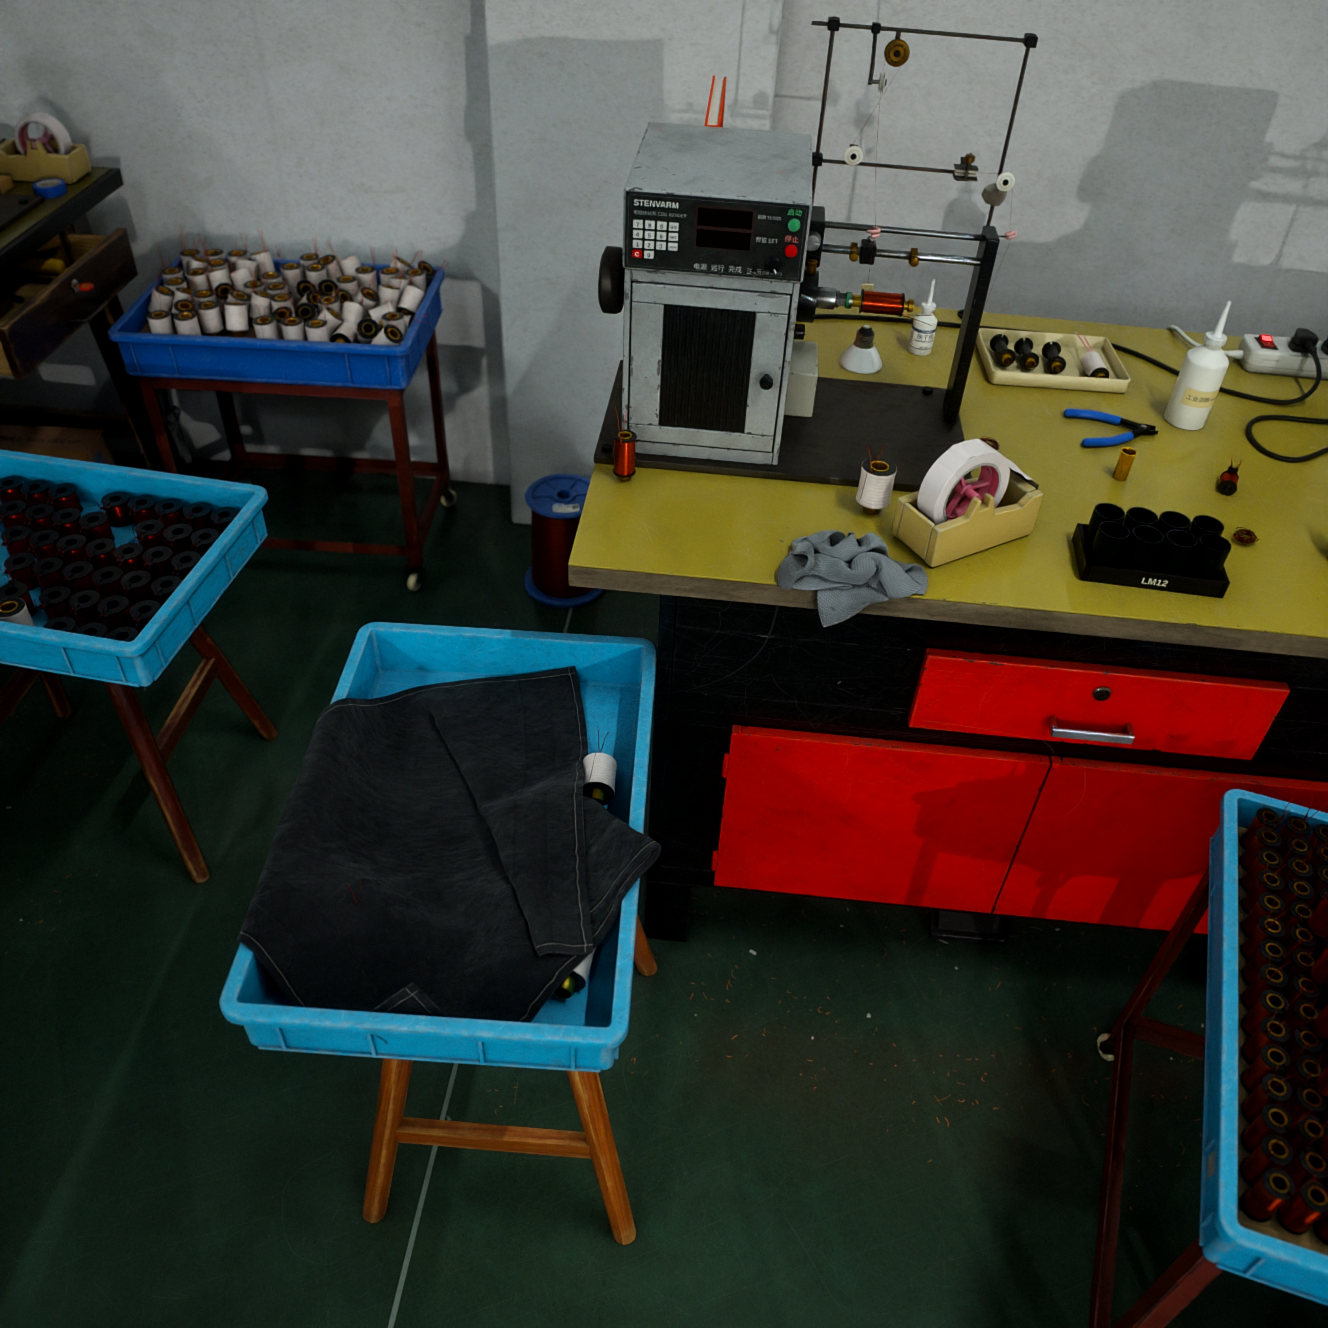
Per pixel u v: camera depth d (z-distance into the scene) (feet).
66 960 5.611
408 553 7.721
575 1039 3.292
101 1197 4.760
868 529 4.315
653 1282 4.624
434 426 8.264
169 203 7.657
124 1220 4.695
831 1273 4.680
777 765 4.823
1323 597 4.131
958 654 4.349
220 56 6.980
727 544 4.201
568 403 7.836
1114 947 5.960
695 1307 4.559
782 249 3.946
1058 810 4.848
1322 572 4.250
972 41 6.542
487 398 8.461
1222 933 3.837
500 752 4.405
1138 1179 5.028
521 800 4.050
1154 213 7.094
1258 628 3.975
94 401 8.792
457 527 8.511
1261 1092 3.352
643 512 4.331
